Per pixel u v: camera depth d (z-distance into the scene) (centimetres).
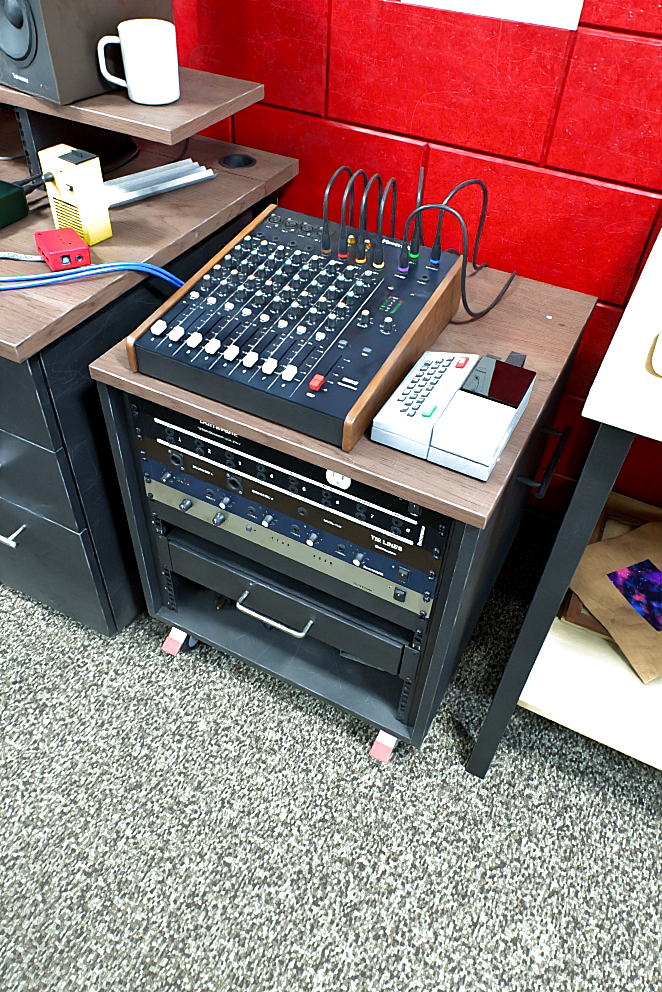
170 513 116.2
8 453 115.9
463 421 84.5
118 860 118.1
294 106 134.4
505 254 133.1
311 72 129.0
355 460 87.4
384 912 114.3
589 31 106.3
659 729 112.3
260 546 110.0
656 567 133.7
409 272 103.5
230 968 108.2
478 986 107.8
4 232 112.6
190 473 106.7
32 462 114.1
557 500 162.7
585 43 107.4
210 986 106.5
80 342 104.9
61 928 110.9
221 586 122.5
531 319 111.8
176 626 136.8
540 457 136.2
